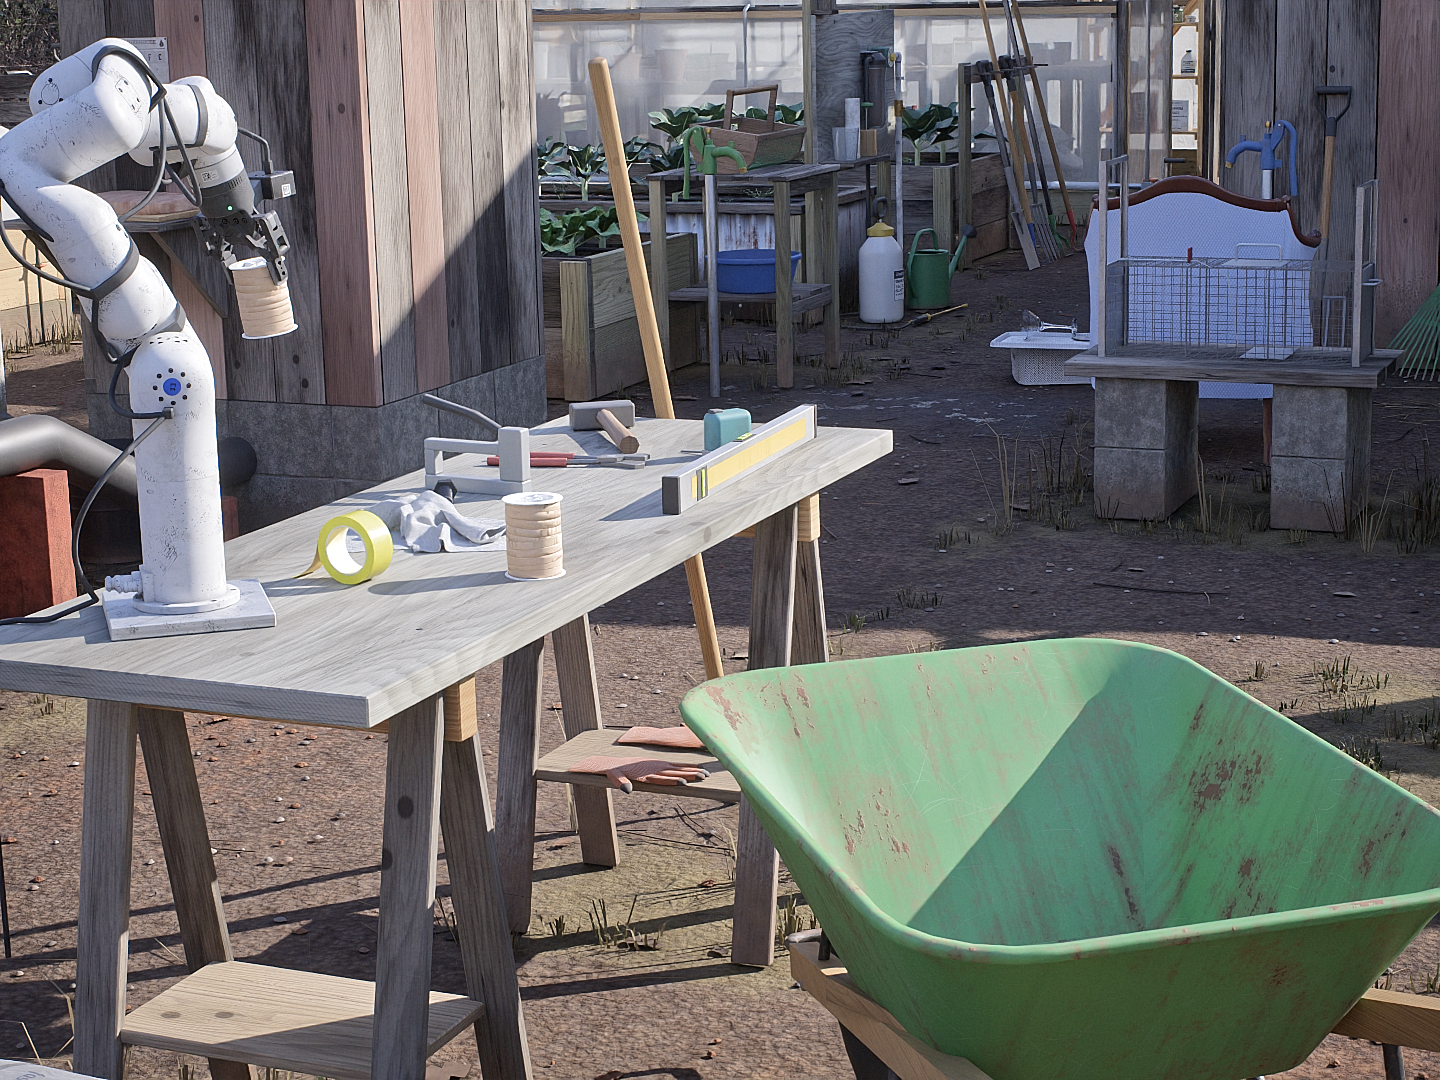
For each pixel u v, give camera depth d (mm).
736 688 3198
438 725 2971
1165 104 15427
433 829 2976
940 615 6093
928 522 7092
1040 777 3203
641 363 9546
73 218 2934
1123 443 7016
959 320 11007
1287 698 5350
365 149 6601
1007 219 13581
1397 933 2565
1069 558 6628
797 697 3209
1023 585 6360
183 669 2857
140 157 3325
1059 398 9019
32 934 4199
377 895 4341
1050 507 7070
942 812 3149
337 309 6719
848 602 6236
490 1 7151
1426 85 9209
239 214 3456
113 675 2857
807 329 10845
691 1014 3819
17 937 4187
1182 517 7083
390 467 6814
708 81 15686
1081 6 14421
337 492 6837
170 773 3263
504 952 3164
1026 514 7169
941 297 11360
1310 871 2869
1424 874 2691
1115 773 3214
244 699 2792
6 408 8656
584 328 9098
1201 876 3056
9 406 9406
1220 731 3120
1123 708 3261
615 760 4129
